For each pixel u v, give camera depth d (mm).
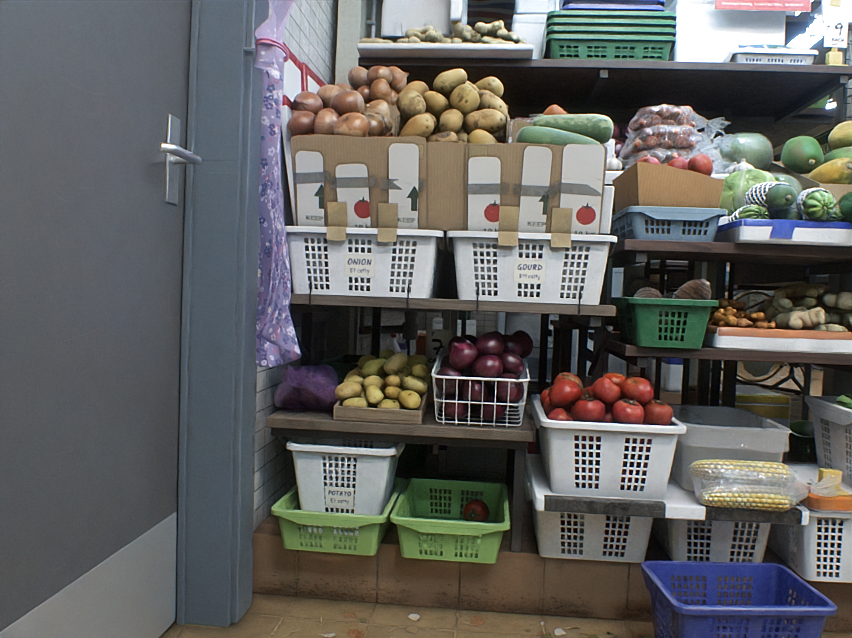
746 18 2232
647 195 1557
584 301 1570
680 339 1587
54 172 1047
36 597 1038
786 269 3178
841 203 1515
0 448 951
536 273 1570
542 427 1585
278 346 1477
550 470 1514
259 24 1540
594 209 1527
